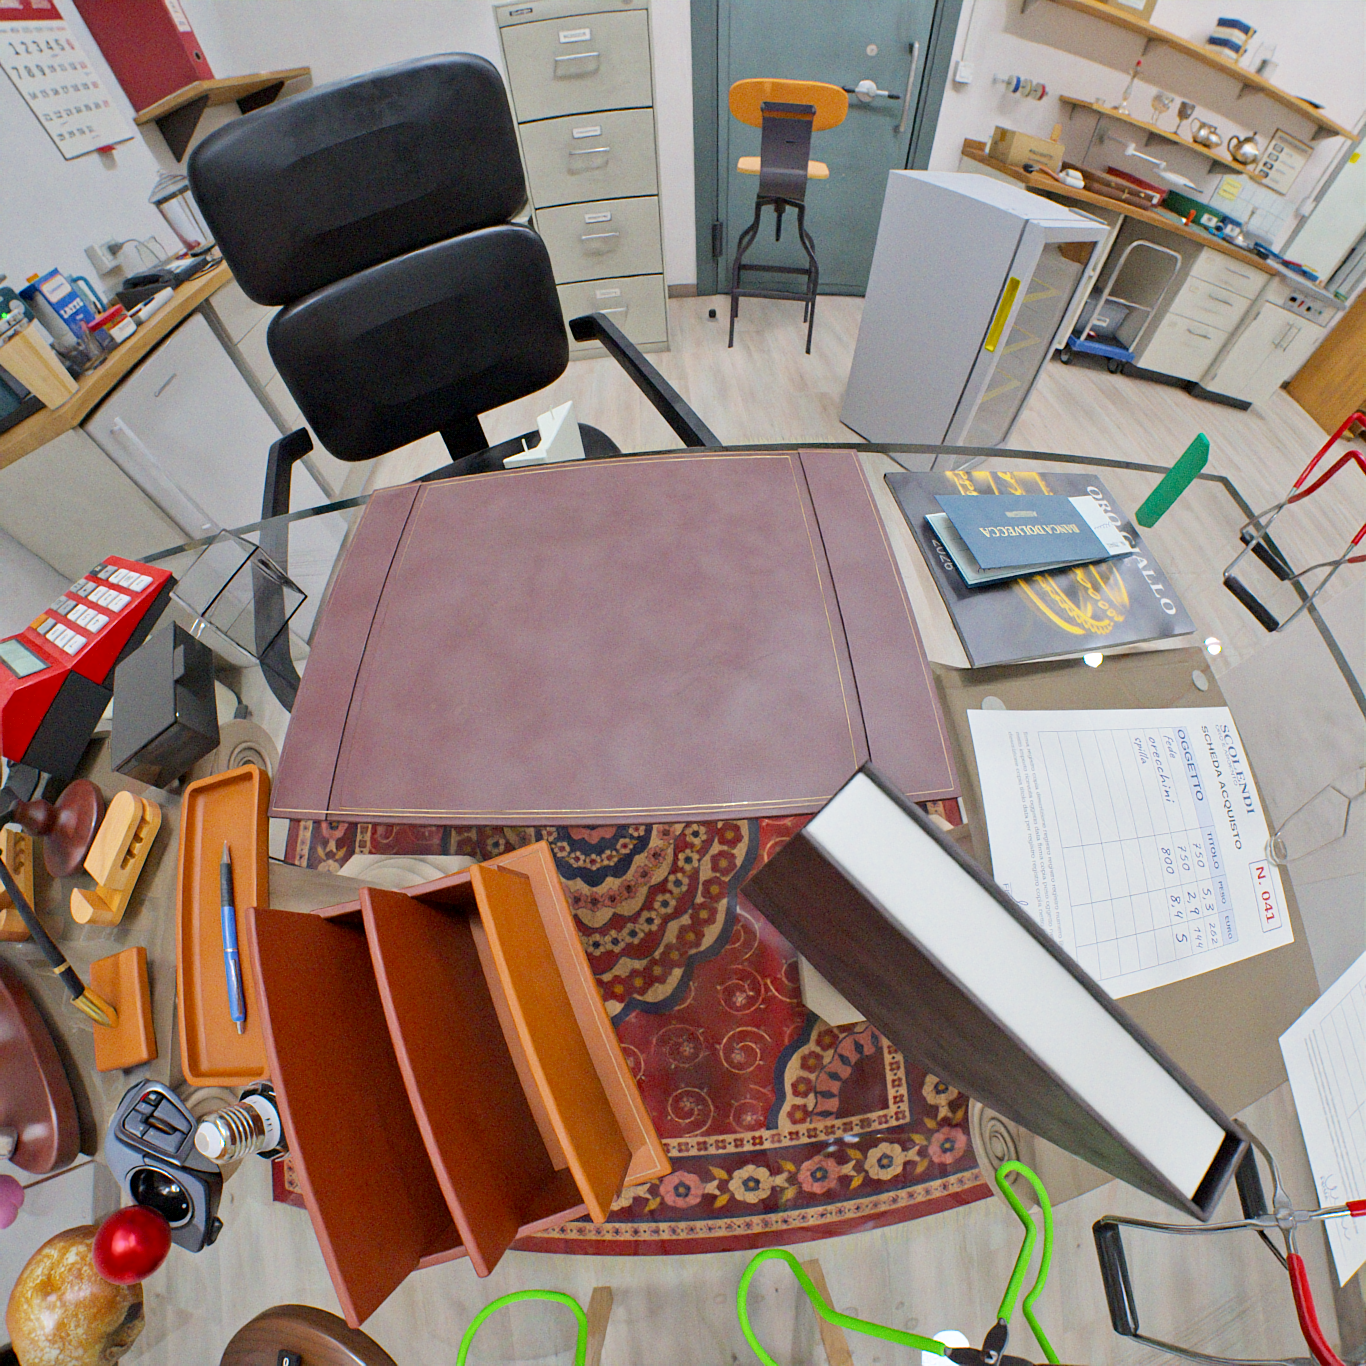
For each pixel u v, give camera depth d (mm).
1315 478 1735
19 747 258
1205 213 1294
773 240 1957
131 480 649
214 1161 125
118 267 752
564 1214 155
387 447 769
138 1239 116
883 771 309
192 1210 155
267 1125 169
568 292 1636
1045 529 388
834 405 1718
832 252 2008
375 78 353
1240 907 249
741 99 1034
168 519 743
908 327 1194
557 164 1204
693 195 1752
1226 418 1920
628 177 1274
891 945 105
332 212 451
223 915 258
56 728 294
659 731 329
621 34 862
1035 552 370
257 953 148
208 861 284
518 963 208
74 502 614
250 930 152
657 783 313
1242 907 248
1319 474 1761
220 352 824
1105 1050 79
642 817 303
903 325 1203
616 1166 184
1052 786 305
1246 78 834
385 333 617
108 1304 108
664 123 1455
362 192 451
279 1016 143
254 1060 222
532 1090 226
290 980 158
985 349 1051
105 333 595
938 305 1076
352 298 558
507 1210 149
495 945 198
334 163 404
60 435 493
